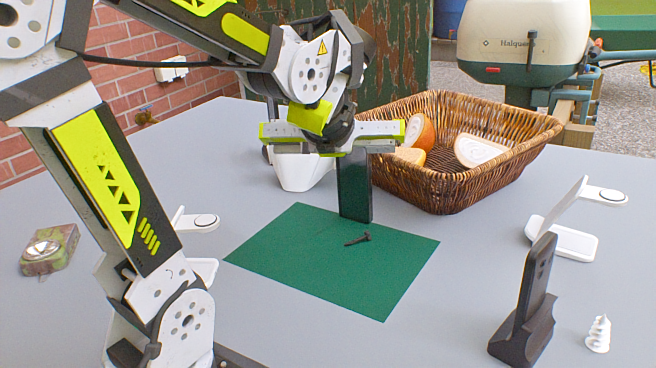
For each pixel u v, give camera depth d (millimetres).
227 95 2743
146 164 1133
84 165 304
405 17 1986
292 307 672
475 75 1491
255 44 386
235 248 807
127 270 405
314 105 478
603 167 980
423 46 1968
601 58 1484
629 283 674
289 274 736
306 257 772
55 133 285
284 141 626
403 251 770
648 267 702
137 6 364
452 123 1105
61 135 288
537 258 496
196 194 985
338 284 709
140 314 372
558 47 1331
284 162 963
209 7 344
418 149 936
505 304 652
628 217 817
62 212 954
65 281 757
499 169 834
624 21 3880
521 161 874
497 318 630
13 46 258
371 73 2209
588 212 838
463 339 602
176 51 2359
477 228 815
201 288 413
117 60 375
